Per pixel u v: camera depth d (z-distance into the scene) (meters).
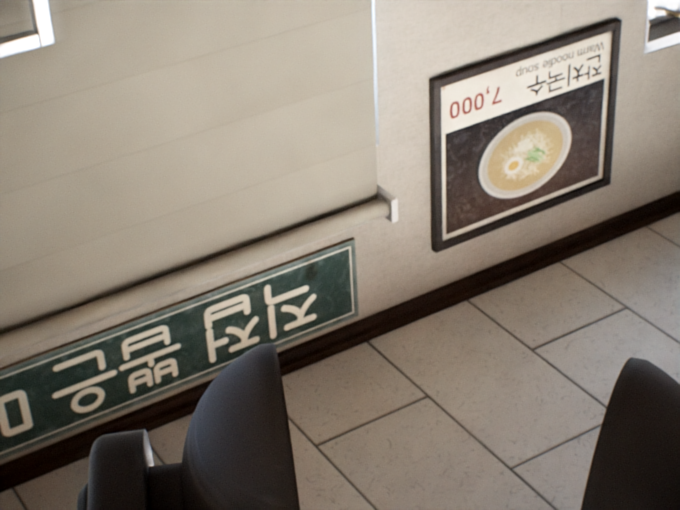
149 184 2.648
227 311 2.937
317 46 2.715
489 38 3.005
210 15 2.545
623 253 3.458
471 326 3.217
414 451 2.842
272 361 0.151
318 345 3.125
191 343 2.922
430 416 2.939
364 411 2.963
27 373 2.722
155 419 2.941
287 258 2.975
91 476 0.149
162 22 2.496
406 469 2.795
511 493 2.718
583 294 3.308
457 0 2.905
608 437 0.139
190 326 2.899
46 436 2.822
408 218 3.122
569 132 3.272
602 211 3.493
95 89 2.485
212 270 2.786
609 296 3.296
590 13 3.141
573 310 3.252
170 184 2.675
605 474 0.137
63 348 2.742
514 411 2.939
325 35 2.714
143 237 2.700
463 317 3.251
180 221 2.732
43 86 2.423
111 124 2.537
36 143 2.469
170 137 2.623
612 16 3.186
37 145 2.472
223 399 0.150
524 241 3.380
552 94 3.180
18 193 2.498
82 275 2.661
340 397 3.010
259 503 0.140
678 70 3.403
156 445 2.900
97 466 0.150
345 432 2.909
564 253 3.433
